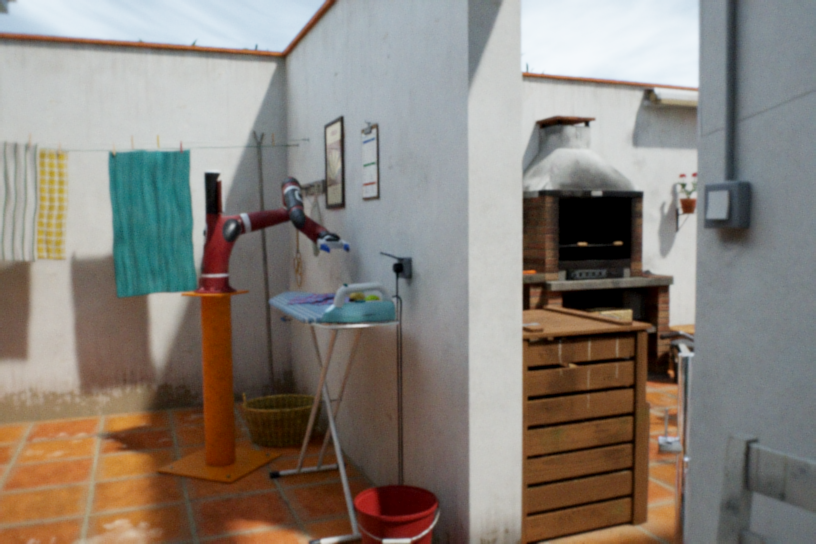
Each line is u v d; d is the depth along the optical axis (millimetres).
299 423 3892
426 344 2659
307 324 2616
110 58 4448
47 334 4409
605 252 5644
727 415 1301
